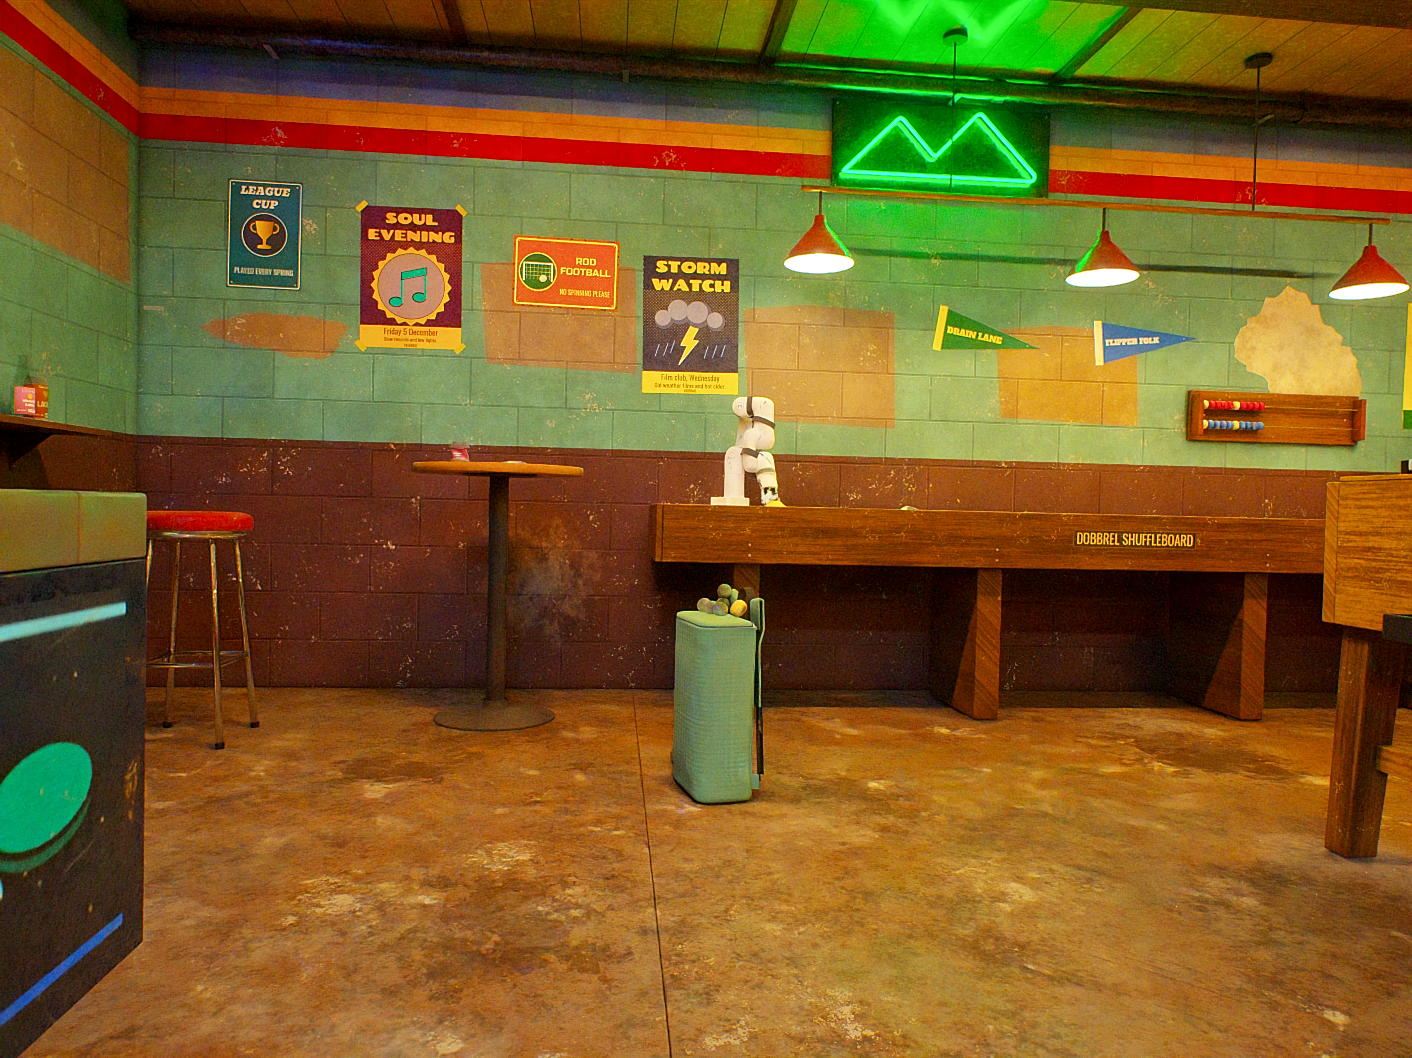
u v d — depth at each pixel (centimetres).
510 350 397.3
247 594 389.1
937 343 415.4
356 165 389.3
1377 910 191.6
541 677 401.9
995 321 417.9
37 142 314.0
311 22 378.0
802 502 411.3
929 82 401.2
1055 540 353.2
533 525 400.0
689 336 404.4
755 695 253.6
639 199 401.1
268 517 389.2
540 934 172.0
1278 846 228.0
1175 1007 151.6
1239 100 415.5
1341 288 393.7
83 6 339.0
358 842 216.1
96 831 67.1
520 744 307.7
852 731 337.0
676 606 406.9
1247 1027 146.1
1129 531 355.9
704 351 405.2
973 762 298.7
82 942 65.6
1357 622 214.6
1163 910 189.1
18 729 57.9
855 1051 137.1
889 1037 141.0
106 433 313.0
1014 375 419.3
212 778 262.6
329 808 239.4
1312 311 432.6
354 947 165.3
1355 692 219.0
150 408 383.6
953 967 163.2
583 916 180.0
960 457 417.8
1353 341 435.0
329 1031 139.0
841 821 238.8
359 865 202.5
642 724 340.1
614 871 202.5
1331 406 432.4
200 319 384.7
